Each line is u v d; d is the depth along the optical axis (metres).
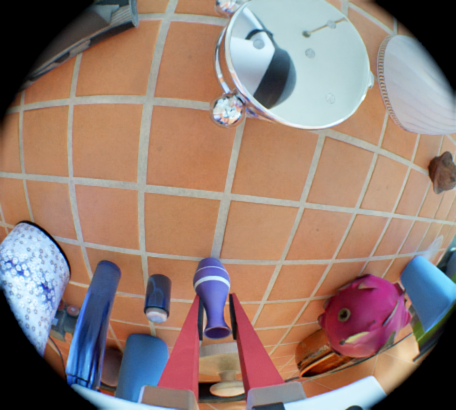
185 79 0.105
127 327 0.197
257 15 0.059
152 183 0.130
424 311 0.166
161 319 0.137
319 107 0.079
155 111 0.111
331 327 0.171
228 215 0.148
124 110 0.107
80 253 0.146
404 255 0.215
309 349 0.234
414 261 0.215
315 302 0.215
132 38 0.087
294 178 0.142
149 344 0.190
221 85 0.097
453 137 0.146
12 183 0.107
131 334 0.205
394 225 0.183
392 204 0.169
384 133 0.136
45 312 0.096
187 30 0.091
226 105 0.088
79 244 0.142
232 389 0.192
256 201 0.147
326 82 0.074
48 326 0.096
